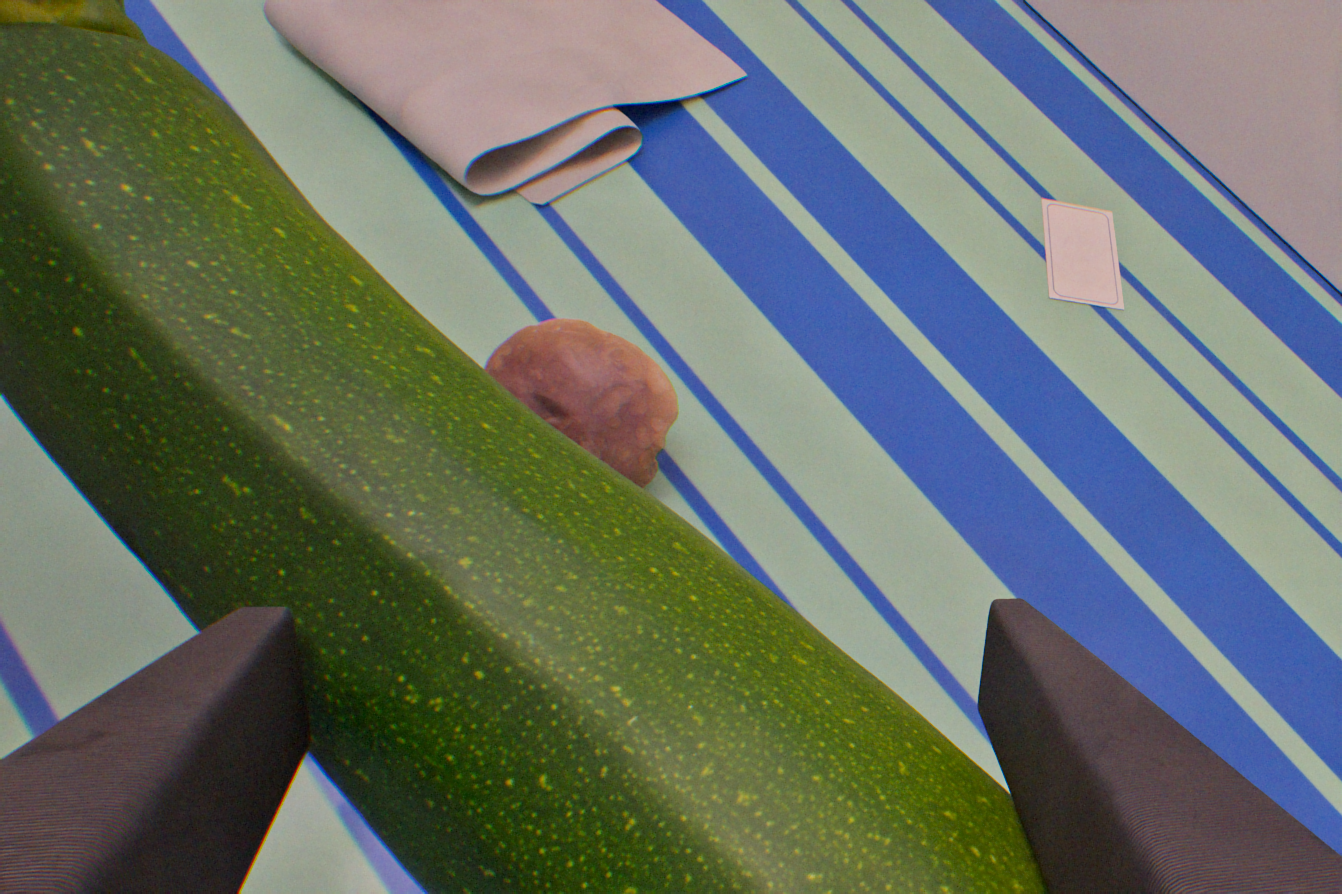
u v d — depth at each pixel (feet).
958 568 1.189
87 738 0.256
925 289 1.401
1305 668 1.258
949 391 1.321
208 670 0.290
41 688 0.869
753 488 1.165
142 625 0.916
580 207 1.302
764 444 1.200
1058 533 1.255
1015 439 1.311
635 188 1.345
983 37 1.740
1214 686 1.207
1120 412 1.388
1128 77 1.750
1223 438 1.418
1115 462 1.340
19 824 0.226
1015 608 0.406
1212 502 1.352
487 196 1.269
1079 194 1.599
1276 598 1.301
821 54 1.594
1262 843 0.284
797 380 1.261
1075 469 1.315
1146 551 1.280
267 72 1.269
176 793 0.254
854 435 1.243
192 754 0.263
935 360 1.341
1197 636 1.236
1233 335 1.534
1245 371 1.501
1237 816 0.294
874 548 1.171
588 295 1.236
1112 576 1.245
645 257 1.291
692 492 1.141
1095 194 1.611
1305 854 0.282
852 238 1.411
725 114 1.464
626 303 1.246
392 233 1.202
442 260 1.202
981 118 1.626
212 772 0.273
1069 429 1.346
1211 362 1.490
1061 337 1.428
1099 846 0.303
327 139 1.244
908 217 1.464
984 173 1.560
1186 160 1.726
